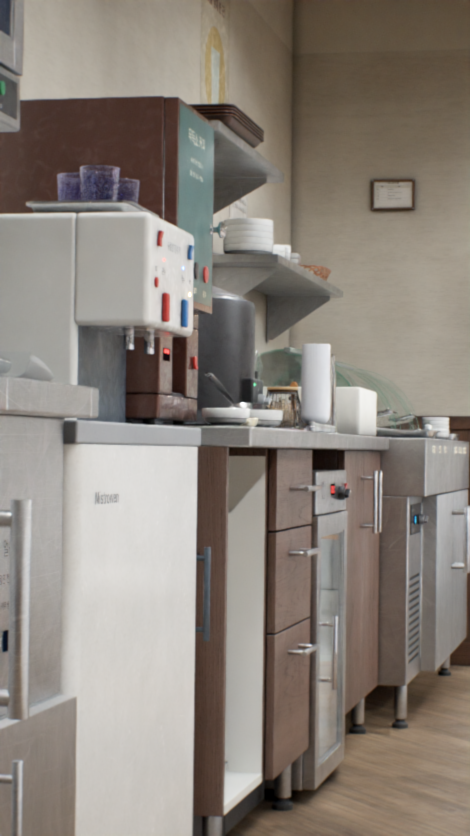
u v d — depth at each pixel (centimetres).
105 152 356.3
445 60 724.7
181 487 291.8
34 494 223.8
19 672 188.0
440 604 594.5
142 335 340.5
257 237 577.3
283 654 395.9
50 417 230.2
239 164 518.7
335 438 446.9
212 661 347.8
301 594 417.1
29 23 414.1
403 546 547.4
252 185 542.5
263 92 678.2
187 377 375.4
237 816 400.1
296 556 410.3
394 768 480.7
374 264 728.5
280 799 423.1
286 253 614.8
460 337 721.0
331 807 426.6
